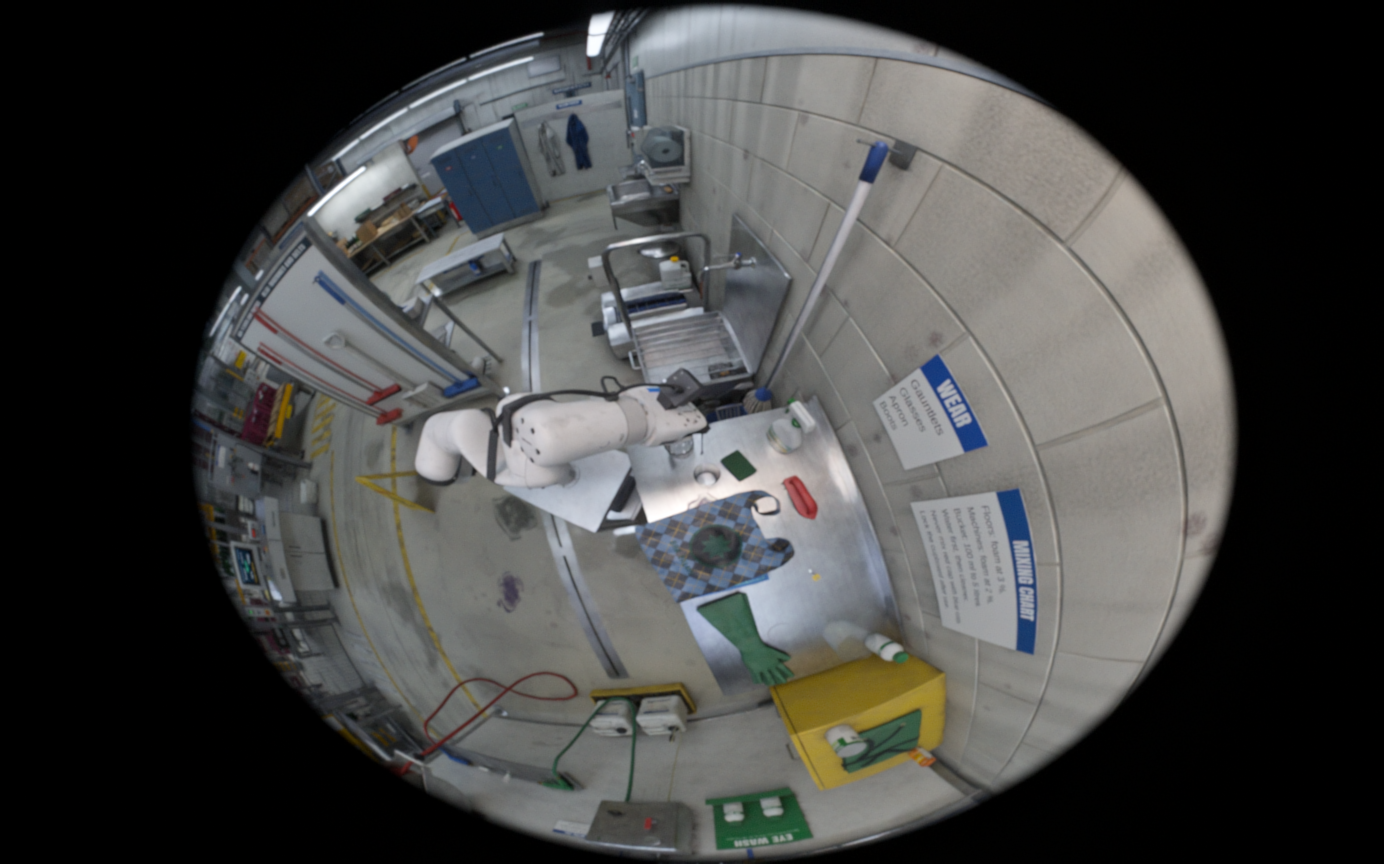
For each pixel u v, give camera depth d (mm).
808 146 402
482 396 1934
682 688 1277
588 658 1379
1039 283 204
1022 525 326
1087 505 207
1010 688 231
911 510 641
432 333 1389
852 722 431
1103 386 168
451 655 1235
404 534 1542
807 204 558
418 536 1553
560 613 1479
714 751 777
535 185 2407
